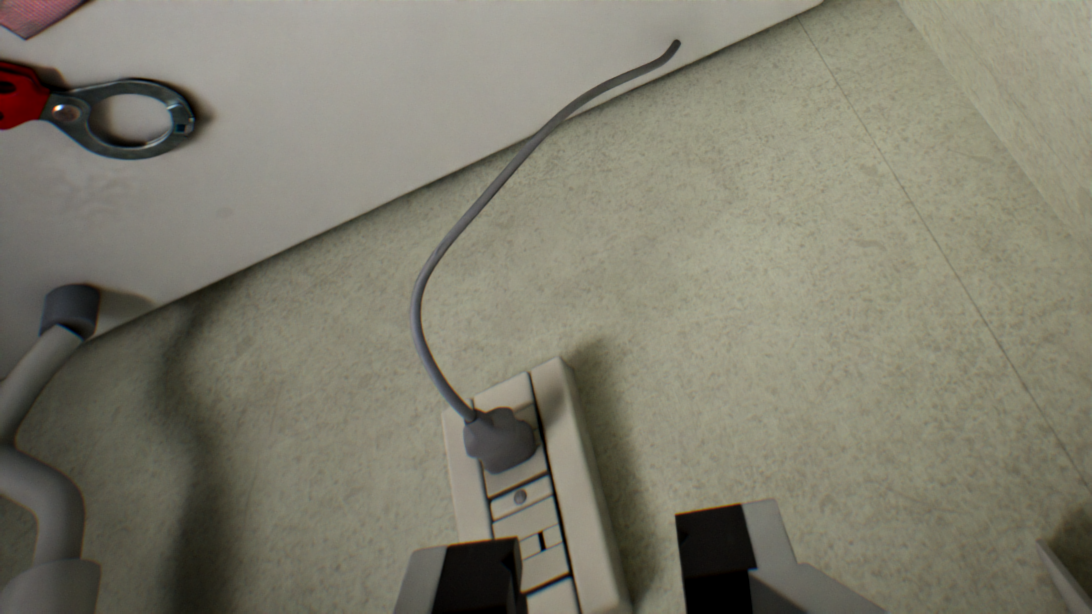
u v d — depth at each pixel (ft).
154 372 2.040
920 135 1.839
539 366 1.693
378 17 1.652
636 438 1.637
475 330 1.865
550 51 1.822
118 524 1.839
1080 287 1.575
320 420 1.846
